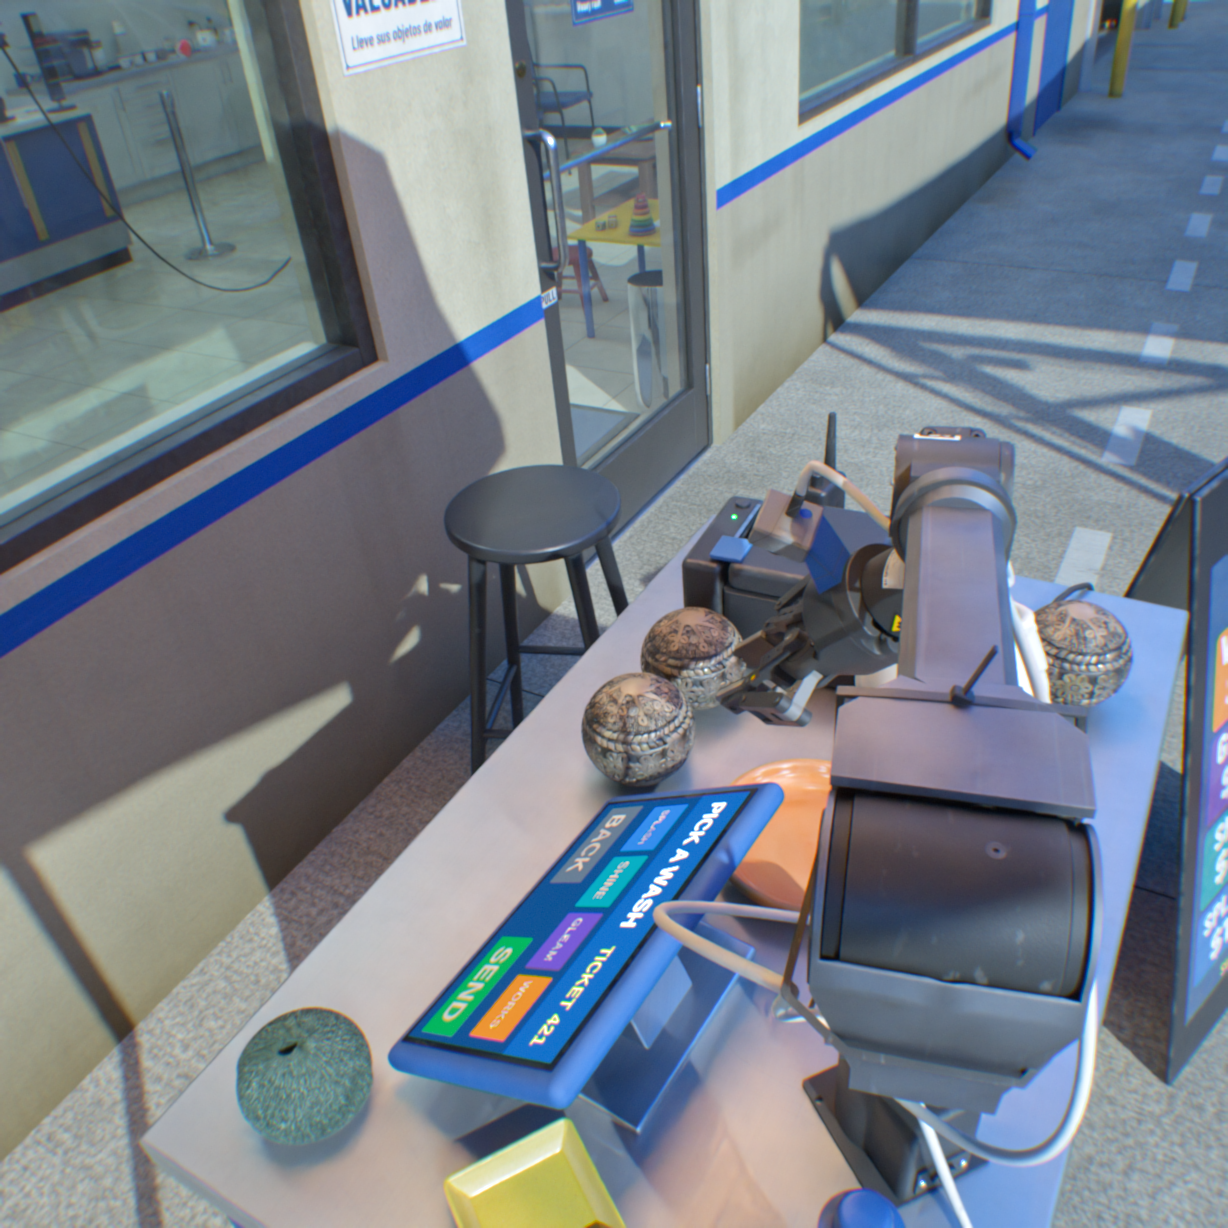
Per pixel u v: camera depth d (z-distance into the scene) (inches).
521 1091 22.28
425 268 82.10
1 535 58.85
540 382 100.05
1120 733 35.63
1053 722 13.49
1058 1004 11.70
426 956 30.40
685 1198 24.21
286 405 74.27
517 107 89.43
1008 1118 25.09
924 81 184.66
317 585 79.88
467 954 30.34
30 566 59.16
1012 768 12.89
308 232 75.26
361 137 72.99
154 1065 71.46
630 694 33.57
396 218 77.98
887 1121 22.82
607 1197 23.63
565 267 97.32
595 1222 23.73
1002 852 11.97
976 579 16.78
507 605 84.52
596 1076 26.59
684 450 136.05
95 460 68.68
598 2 97.10
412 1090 27.00
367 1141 25.94
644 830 29.55
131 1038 73.36
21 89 278.21
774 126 133.18
